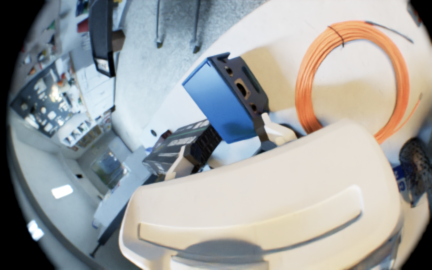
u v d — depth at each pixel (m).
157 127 0.475
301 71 0.152
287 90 0.192
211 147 0.251
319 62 0.135
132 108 2.327
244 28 0.159
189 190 0.076
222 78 0.121
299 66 0.160
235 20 0.719
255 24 0.149
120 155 4.962
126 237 0.056
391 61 0.060
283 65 0.171
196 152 0.132
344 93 0.144
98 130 3.923
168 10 0.807
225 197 0.062
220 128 0.163
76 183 1.924
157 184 0.094
